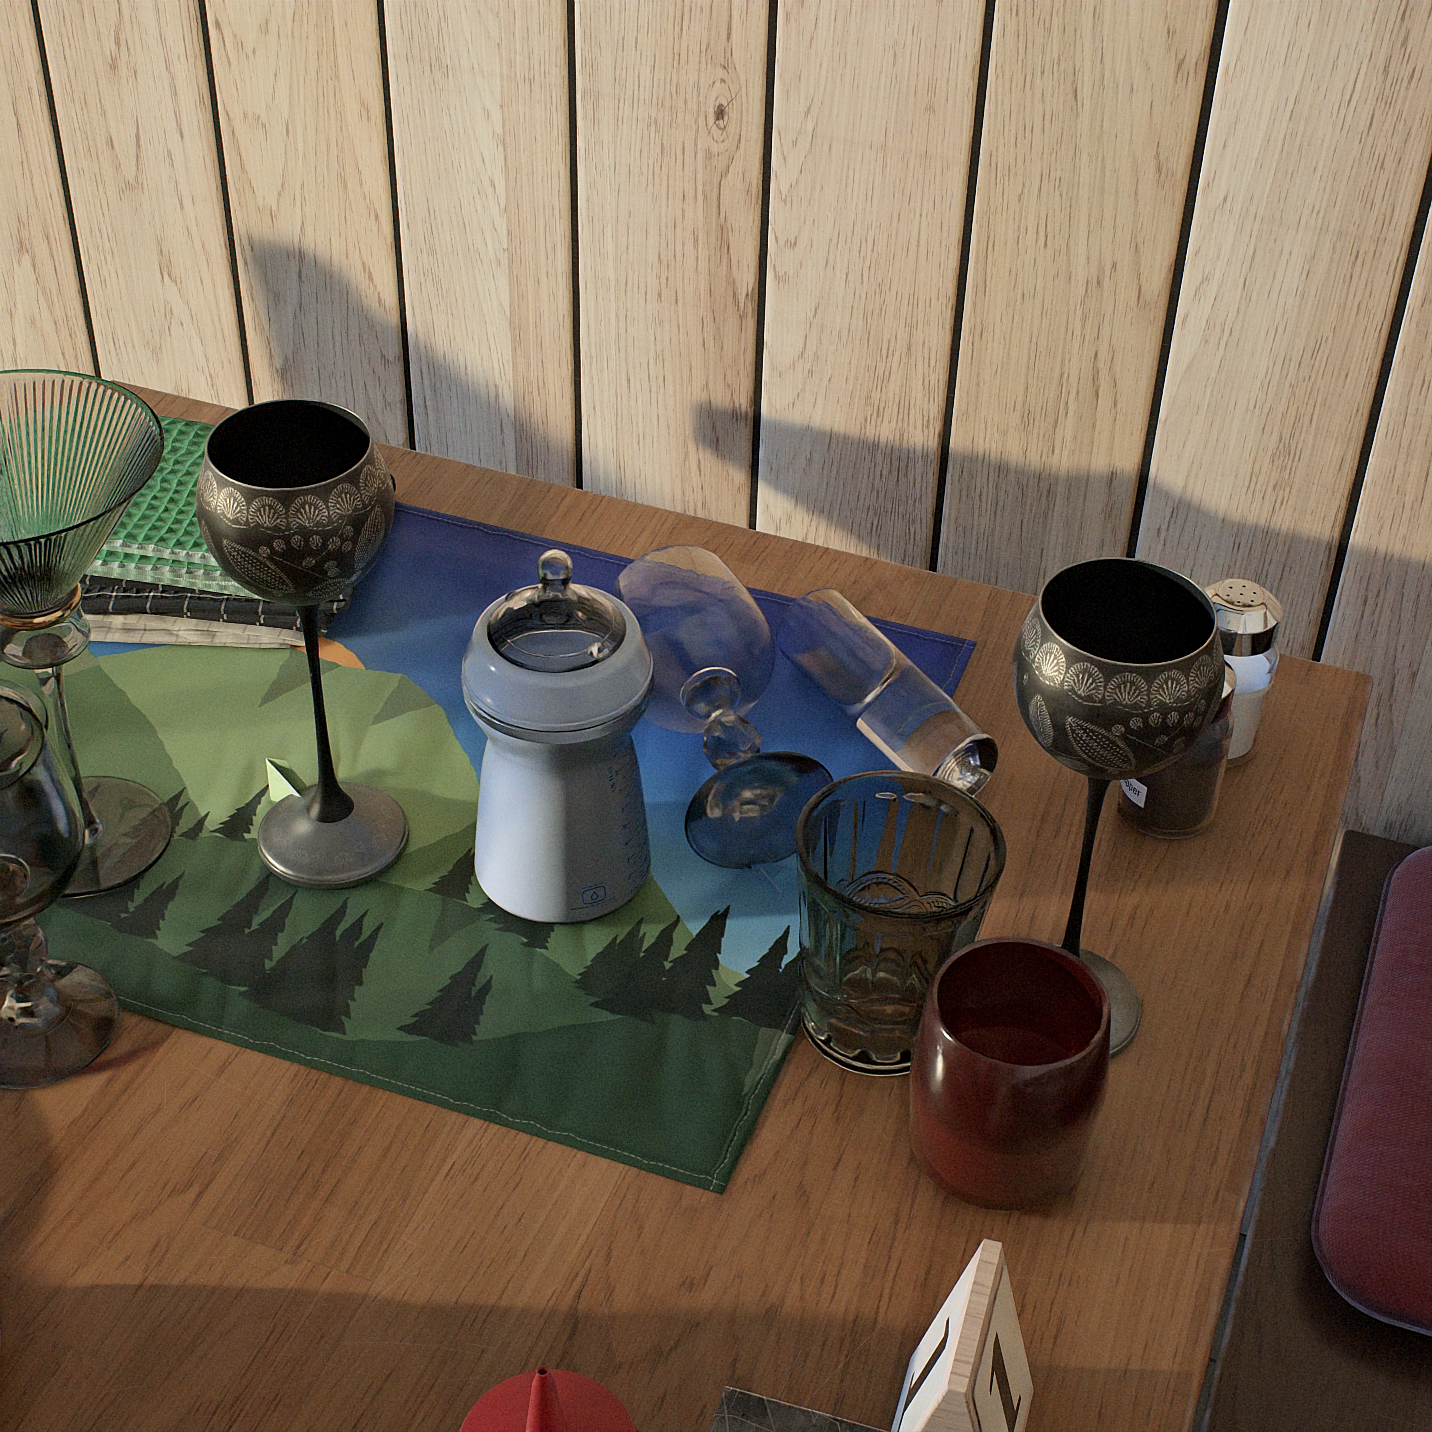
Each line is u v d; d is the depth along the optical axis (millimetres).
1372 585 1394
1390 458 1339
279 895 991
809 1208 874
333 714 1083
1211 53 1233
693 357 1466
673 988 956
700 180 1386
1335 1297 1211
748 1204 874
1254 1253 1231
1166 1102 918
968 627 1147
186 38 1453
